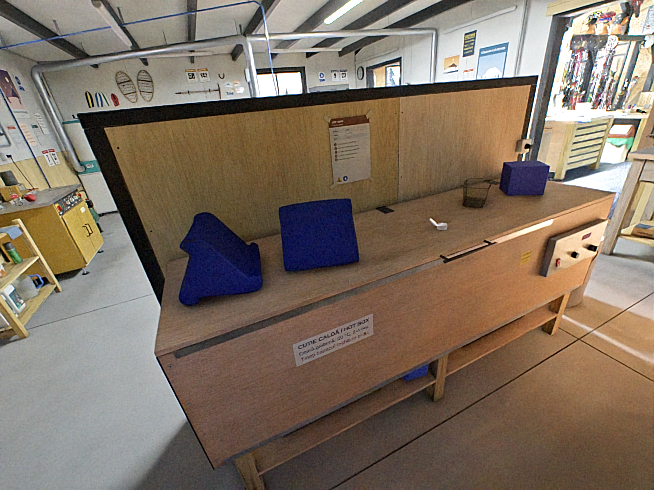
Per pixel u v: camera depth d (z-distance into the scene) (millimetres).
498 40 3631
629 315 1871
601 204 1388
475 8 3788
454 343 1298
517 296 1378
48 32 3204
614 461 1159
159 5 2981
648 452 1174
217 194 1175
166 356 734
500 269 1227
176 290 964
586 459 1177
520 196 1477
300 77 6366
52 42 3286
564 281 1534
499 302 1328
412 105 1393
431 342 1216
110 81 5034
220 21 3695
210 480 1243
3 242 2748
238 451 977
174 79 5399
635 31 7014
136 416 1554
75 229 3072
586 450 1206
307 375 977
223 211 1211
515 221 1206
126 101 5228
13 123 3531
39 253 2700
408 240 1139
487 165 1763
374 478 1195
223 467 1286
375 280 934
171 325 799
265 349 859
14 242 2783
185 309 861
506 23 3490
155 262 1174
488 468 1186
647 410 1324
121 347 2060
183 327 787
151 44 4383
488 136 1677
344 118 1270
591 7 2744
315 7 3556
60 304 2662
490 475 1163
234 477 1246
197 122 1052
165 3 2948
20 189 3027
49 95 4653
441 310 1159
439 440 1304
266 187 1248
